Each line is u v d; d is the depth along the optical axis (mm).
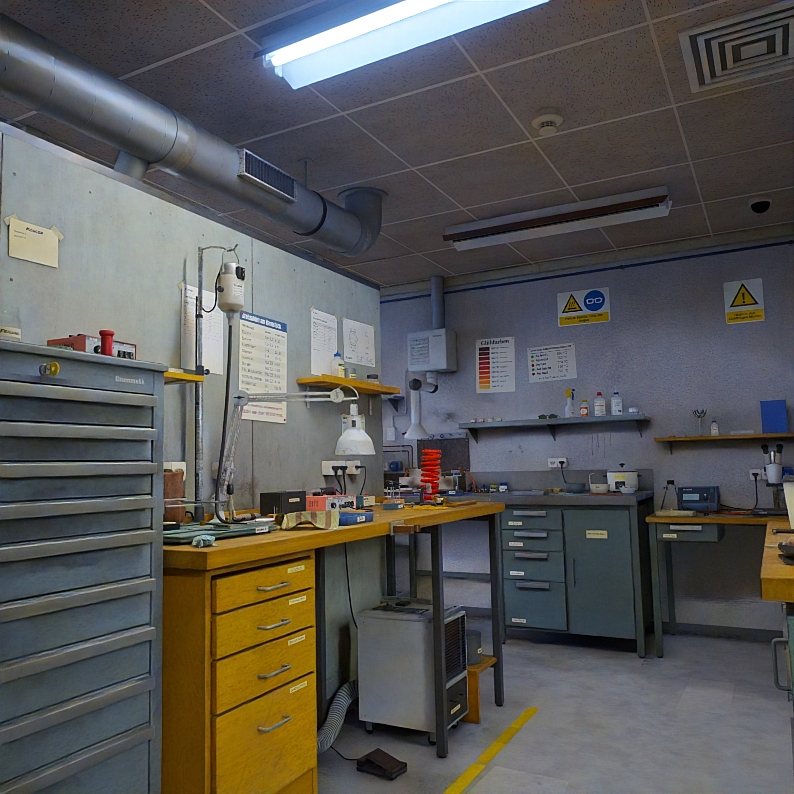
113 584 1498
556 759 2645
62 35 2317
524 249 4763
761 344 4406
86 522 1450
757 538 4339
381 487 3627
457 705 2900
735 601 4370
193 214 2549
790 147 3290
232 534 1867
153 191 2387
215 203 3807
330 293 3320
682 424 4587
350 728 3008
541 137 3120
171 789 1622
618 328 4821
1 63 1910
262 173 2815
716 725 2945
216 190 2735
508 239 4217
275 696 1790
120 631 1511
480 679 3650
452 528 5283
